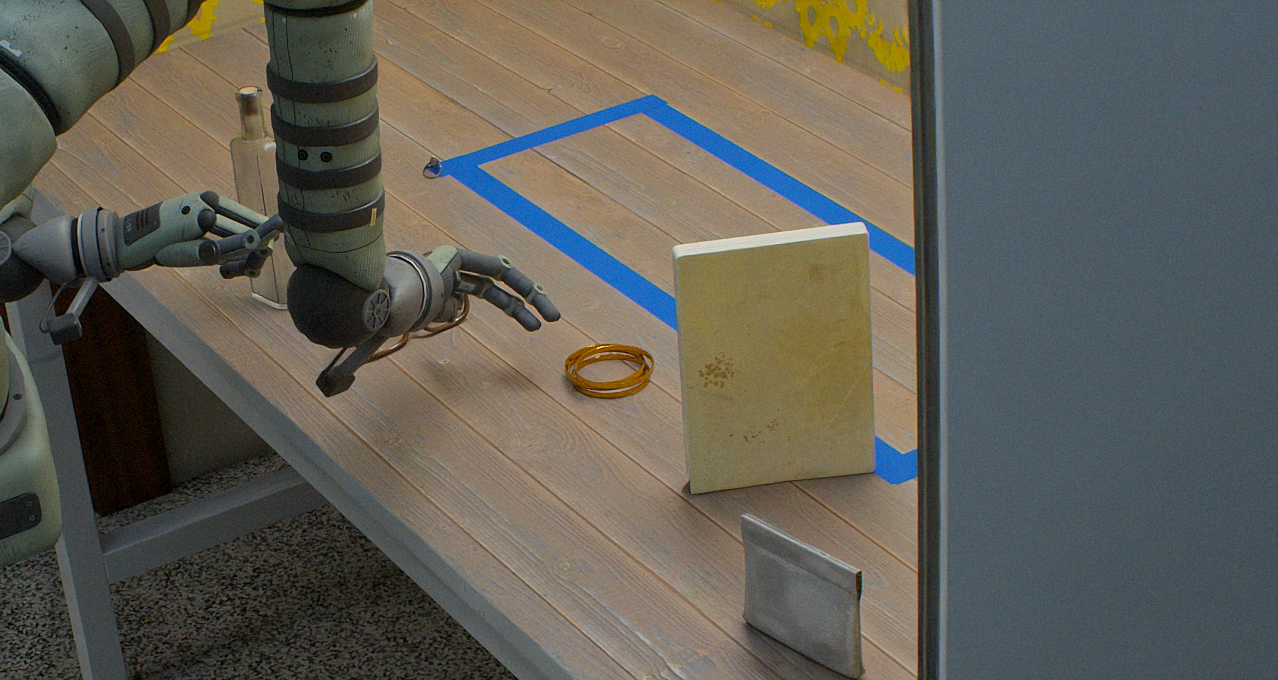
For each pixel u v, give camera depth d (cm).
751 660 187.6
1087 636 146.6
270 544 358.3
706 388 202.5
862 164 255.2
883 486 205.1
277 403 227.4
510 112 274.8
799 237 197.1
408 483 213.7
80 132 283.5
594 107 273.6
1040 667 145.7
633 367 225.7
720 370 201.8
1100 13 127.2
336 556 353.8
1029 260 131.9
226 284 248.0
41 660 340.4
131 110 287.1
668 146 263.4
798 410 204.0
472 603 201.2
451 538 206.0
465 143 269.3
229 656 336.5
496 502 209.7
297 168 193.3
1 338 170.2
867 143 259.2
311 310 199.5
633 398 221.2
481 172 262.8
